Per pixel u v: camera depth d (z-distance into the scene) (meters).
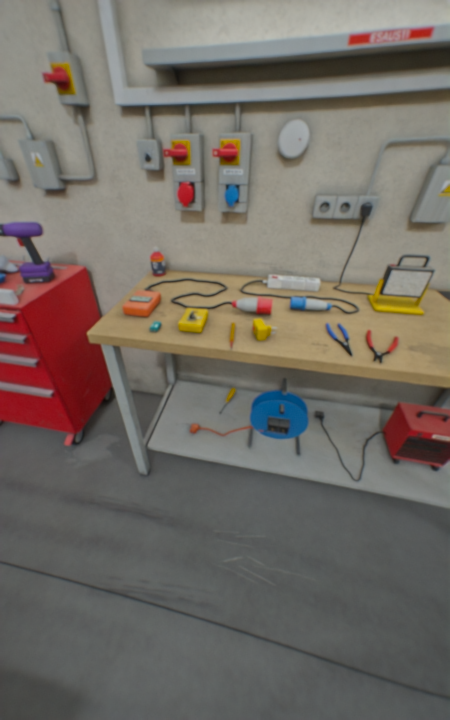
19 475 1.480
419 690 0.911
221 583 1.112
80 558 1.184
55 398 1.349
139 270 1.412
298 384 1.632
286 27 0.845
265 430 1.366
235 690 0.909
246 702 0.891
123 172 1.160
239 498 1.373
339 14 0.813
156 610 1.053
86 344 1.504
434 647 0.985
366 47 0.765
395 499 1.366
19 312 1.071
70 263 1.473
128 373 1.886
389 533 1.251
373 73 0.862
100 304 1.591
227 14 0.855
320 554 1.187
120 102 0.996
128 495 1.389
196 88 0.931
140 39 0.925
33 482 1.448
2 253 1.527
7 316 1.054
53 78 0.944
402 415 1.263
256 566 1.154
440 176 0.925
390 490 1.221
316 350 0.835
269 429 1.288
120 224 1.292
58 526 1.282
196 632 1.007
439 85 0.825
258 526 1.272
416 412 1.258
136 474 1.477
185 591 1.094
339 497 1.373
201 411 1.586
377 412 1.568
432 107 0.879
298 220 1.128
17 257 1.521
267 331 0.876
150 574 1.137
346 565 1.158
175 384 1.765
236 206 1.078
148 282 1.250
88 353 1.531
